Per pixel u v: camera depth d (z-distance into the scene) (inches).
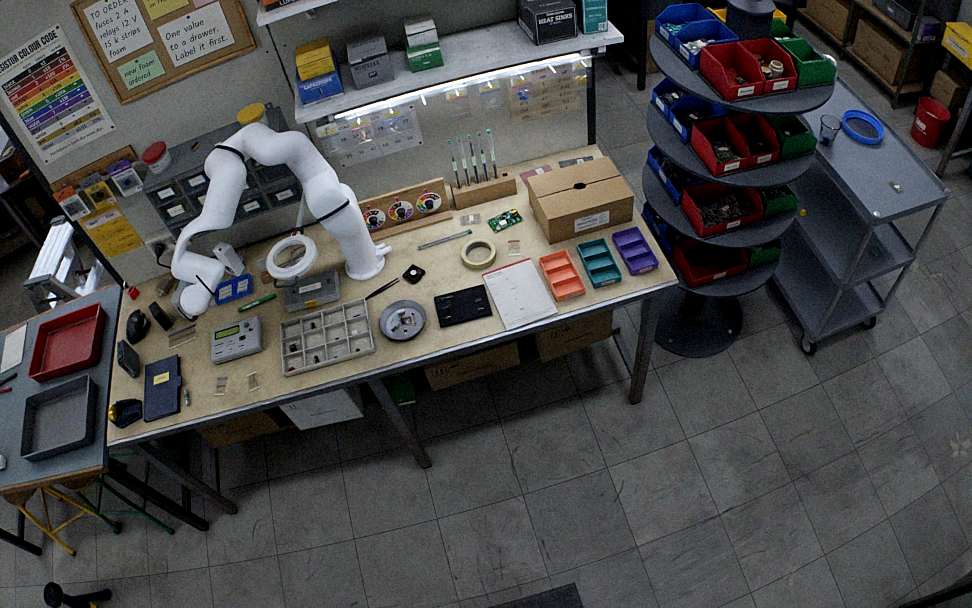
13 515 88.24
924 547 67.12
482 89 59.03
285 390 62.60
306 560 81.35
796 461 80.27
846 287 74.13
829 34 140.50
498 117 72.39
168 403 62.54
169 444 95.13
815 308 88.62
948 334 87.17
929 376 83.42
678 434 86.26
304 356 63.87
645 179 76.55
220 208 51.55
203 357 66.64
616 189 67.88
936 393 81.31
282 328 67.29
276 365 64.68
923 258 97.74
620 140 126.30
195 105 58.76
